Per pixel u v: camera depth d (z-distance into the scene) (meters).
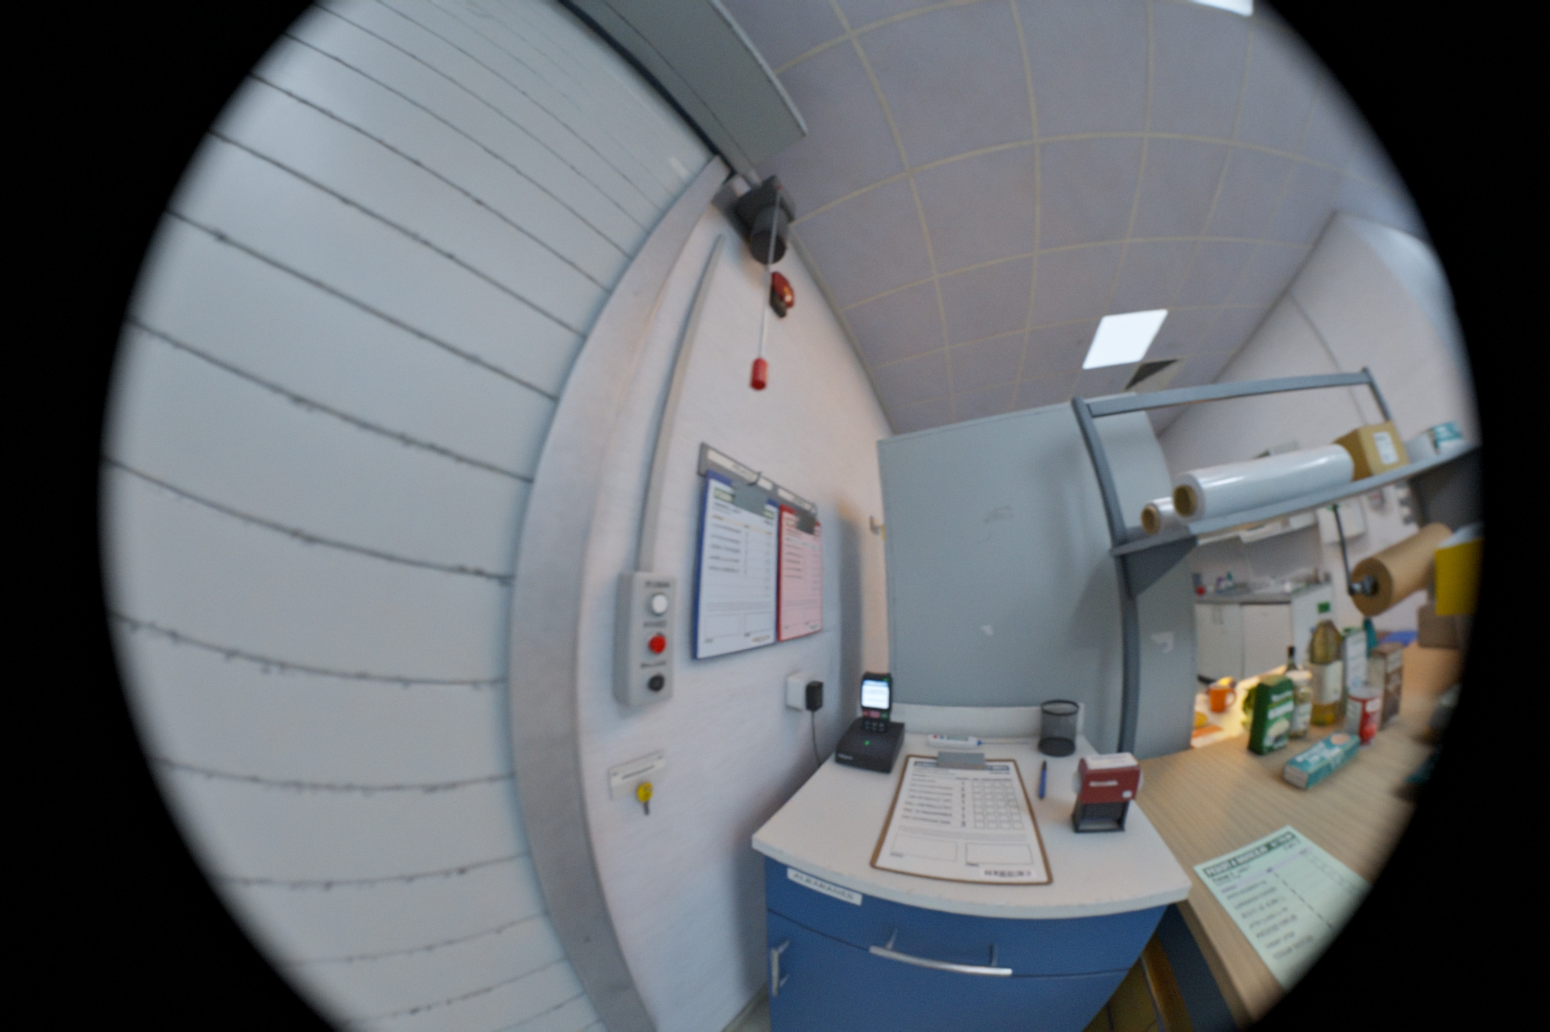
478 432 0.150
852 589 1.106
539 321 0.188
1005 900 0.112
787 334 0.916
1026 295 1.216
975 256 1.079
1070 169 0.502
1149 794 0.179
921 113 0.509
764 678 0.562
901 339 1.727
